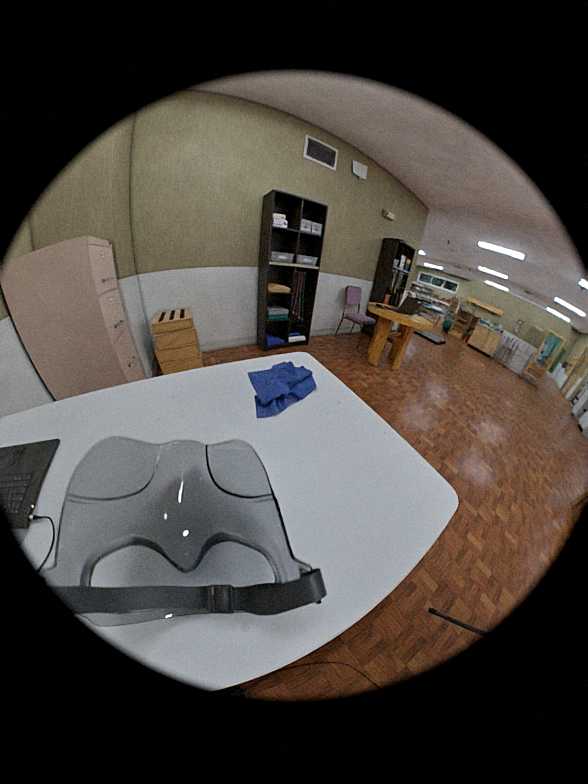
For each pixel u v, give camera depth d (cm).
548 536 45.6
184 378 55.8
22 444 20.5
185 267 156.1
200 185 112.4
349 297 268.0
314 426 45.7
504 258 274.3
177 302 171.9
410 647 28.9
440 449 128.3
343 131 106.1
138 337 131.8
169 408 44.4
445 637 27.6
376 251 258.5
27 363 50.8
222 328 217.7
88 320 69.0
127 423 37.7
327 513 28.6
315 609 15.9
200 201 122.8
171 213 117.1
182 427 40.2
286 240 186.2
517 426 157.6
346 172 156.1
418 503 29.7
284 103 70.6
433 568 58.8
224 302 200.2
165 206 110.1
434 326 603.5
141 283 140.3
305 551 23.1
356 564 21.4
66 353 67.9
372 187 181.6
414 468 36.8
